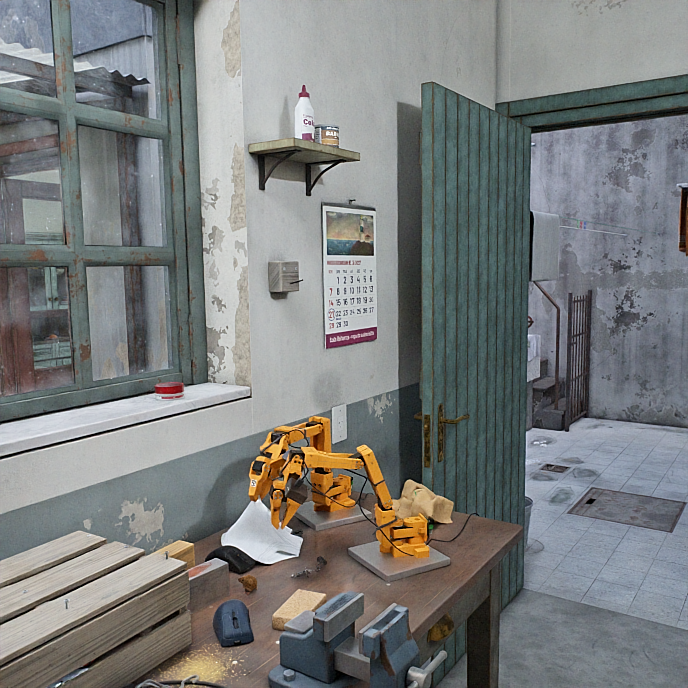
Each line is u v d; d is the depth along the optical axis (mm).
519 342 3035
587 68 2855
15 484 1278
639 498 4487
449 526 1742
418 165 2510
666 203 6244
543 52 2947
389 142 2330
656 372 6449
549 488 4712
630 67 2763
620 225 6485
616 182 6464
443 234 2346
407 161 2440
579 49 2864
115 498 1466
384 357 2382
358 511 1813
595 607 3075
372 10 2197
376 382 2346
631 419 6622
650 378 6485
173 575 1175
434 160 2260
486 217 2649
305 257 1976
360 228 2196
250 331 1797
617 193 6469
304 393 2008
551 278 3715
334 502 1822
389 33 2291
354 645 1078
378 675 1007
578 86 2882
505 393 2926
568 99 2895
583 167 6616
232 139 1757
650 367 6474
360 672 1043
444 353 2405
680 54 2659
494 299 2763
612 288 6588
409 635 1048
